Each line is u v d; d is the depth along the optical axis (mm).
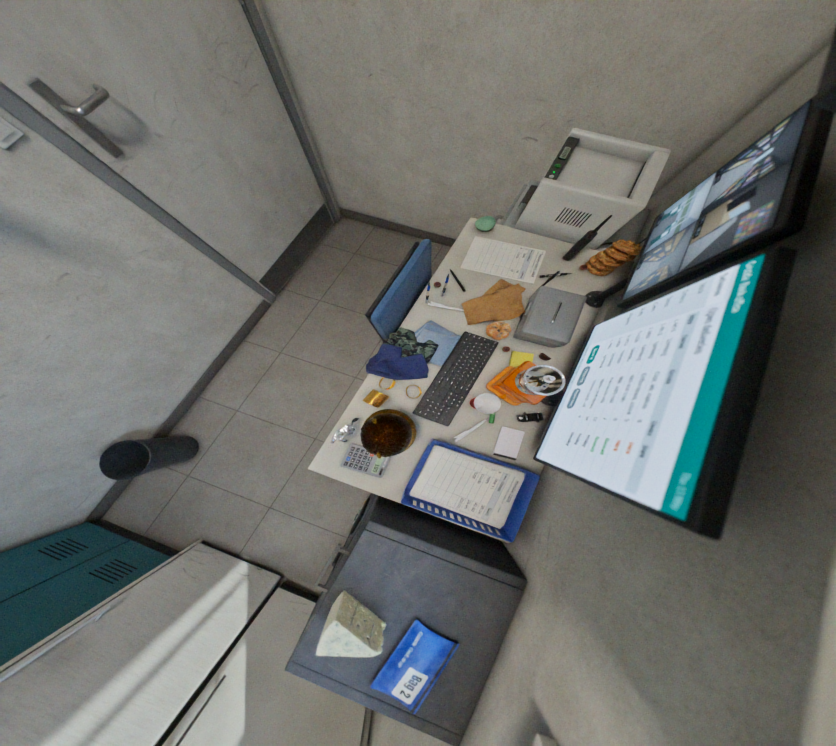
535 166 1071
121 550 1179
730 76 688
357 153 1287
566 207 792
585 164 803
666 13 628
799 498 274
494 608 533
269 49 931
